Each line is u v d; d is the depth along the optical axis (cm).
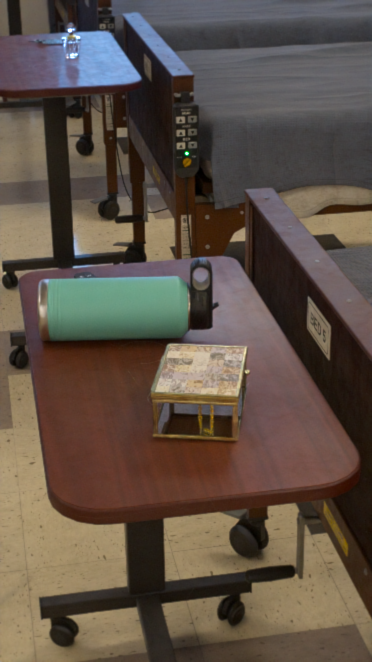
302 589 233.1
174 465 139.0
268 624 223.4
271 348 168.3
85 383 159.0
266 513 238.4
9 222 441.0
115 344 170.3
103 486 135.0
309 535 250.2
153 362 164.7
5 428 295.2
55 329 167.0
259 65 343.8
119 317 166.4
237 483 135.1
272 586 234.2
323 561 241.6
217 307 182.2
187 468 138.3
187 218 291.8
